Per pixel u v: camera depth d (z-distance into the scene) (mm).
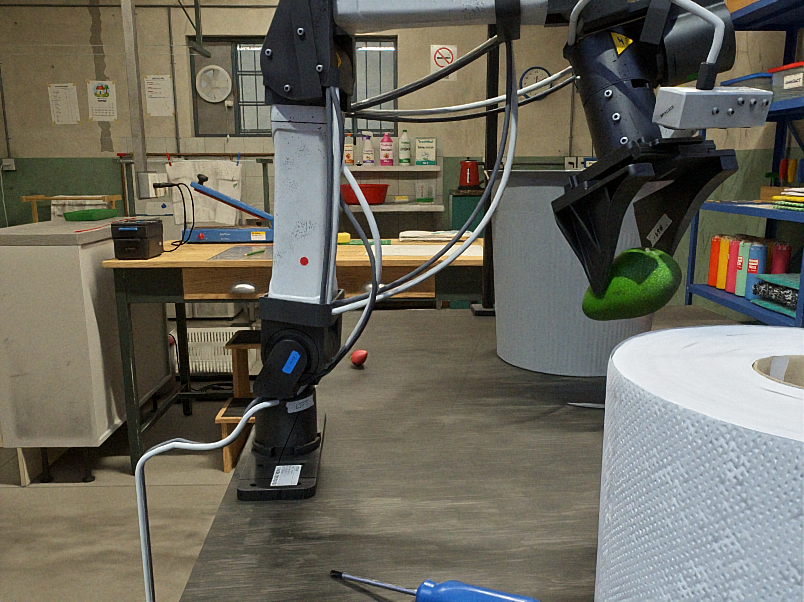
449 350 1069
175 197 3664
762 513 227
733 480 232
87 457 2384
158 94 5054
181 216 3672
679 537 253
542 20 570
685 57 529
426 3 555
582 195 532
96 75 5017
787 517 222
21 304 2226
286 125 587
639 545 274
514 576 476
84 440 2327
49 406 2299
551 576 476
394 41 5099
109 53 4988
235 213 3689
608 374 308
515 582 469
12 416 2303
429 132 5158
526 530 537
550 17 580
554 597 453
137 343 2728
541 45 5050
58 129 5088
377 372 954
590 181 529
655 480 262
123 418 2550
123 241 2267
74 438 2324
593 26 565
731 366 299
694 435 243
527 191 901
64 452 2633
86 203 5019
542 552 506
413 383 905
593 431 738
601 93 540
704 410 245
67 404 2299
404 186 5235
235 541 522
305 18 551
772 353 321
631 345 335
